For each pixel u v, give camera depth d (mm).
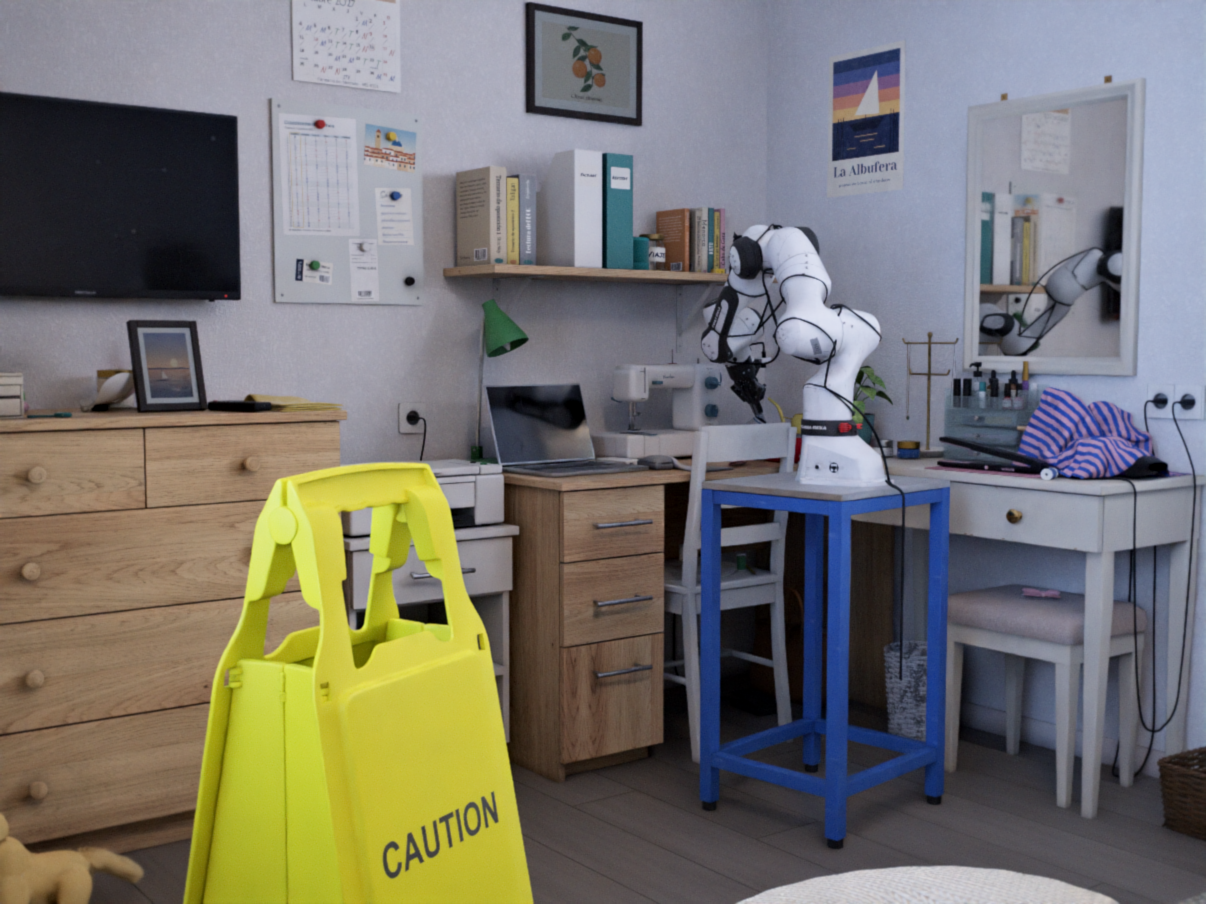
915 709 3852
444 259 3762
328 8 3509
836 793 2938
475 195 3658
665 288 4230
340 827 1112
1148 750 3431
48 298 3153
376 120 3603
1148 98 3380
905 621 4073
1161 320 3380
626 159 3791
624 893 2717
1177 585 3305
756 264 3305
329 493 1188
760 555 4481
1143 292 3415
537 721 3461
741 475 3653
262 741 1169
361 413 3642
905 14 3967
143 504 2852
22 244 3027
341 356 3598
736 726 3905
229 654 1165
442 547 1281
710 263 4115
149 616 2874
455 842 1223
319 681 1116
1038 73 3625
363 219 3599
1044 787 3369
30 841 2759
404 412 3708
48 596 2750
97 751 2828
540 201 3824
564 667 3361
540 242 3833
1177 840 3010
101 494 2800
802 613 4120
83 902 2537
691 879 2789
